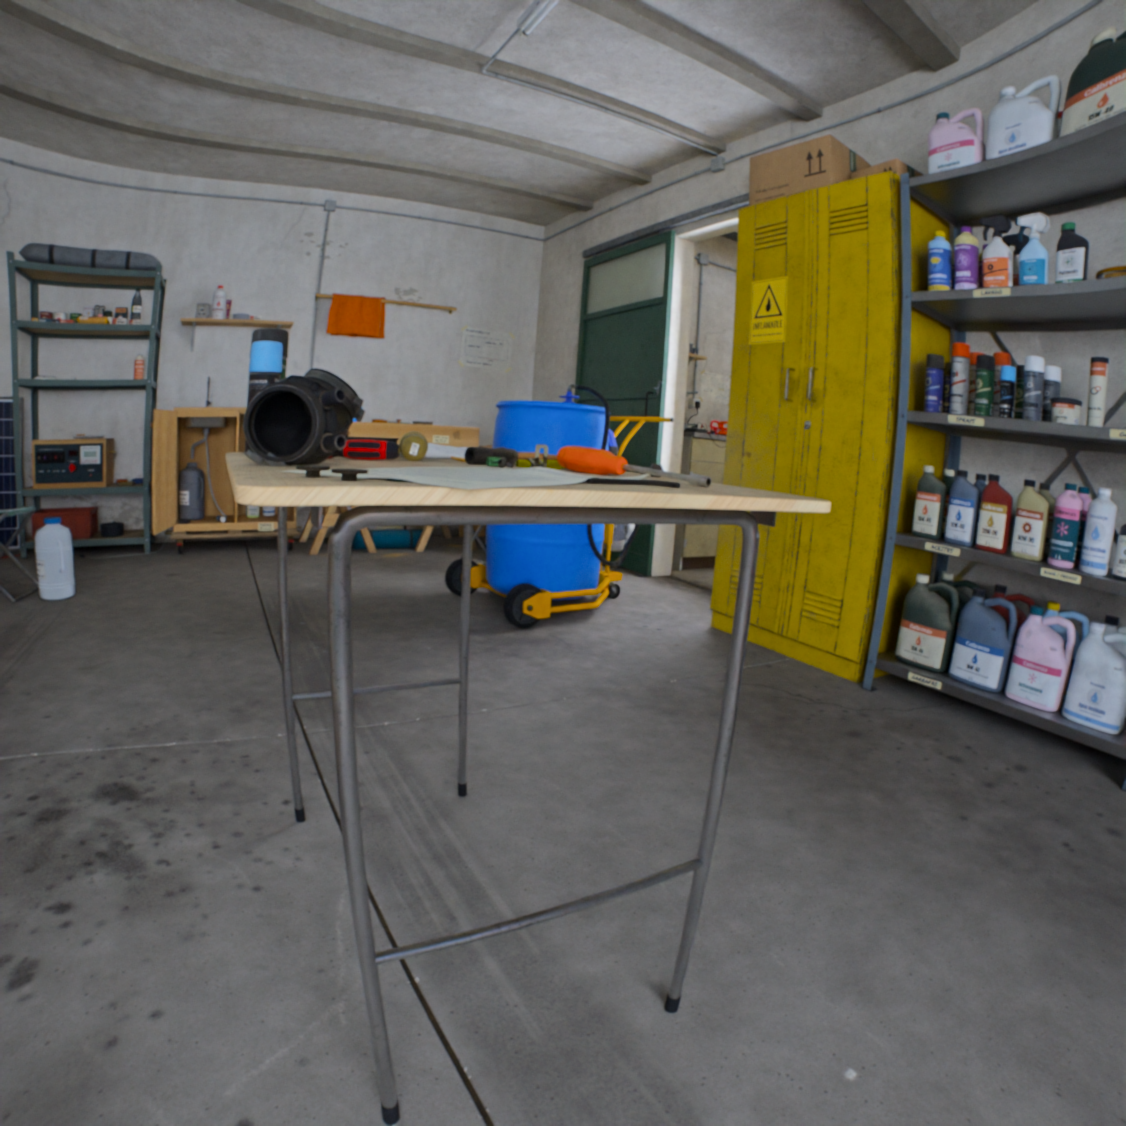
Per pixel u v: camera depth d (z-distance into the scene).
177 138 2.833
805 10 1.841
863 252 1.994
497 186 3.894
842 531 2.199
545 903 1.001
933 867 1.084
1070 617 1.709
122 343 3.476
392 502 0.403
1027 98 1.477
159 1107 0.541
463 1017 0.732
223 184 3.561
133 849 0.945
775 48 2.088
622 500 0.493
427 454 0.997
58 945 0.713
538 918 0.601
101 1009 0.635
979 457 2.113
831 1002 0.765
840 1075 0.637
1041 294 1.465
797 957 0.869
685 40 2.063
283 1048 0.630
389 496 0.401
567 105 2.796
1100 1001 0.730
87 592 2.527
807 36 1.979
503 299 4.837
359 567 3.568
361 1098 0.582
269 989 0.719
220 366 3.874
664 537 3.900
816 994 0.784
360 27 2.036
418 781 1.368
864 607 2.127
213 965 0.737
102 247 3.262
